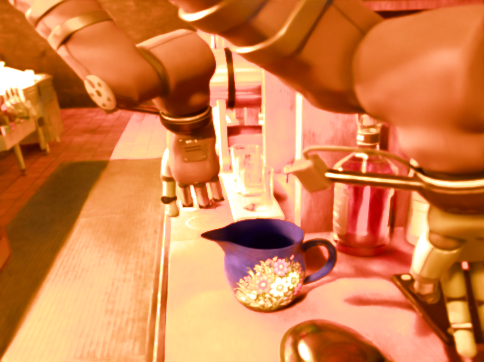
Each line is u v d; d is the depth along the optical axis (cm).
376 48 25.9
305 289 63.6
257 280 54.4
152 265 226.6
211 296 62.6
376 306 59.4
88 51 47.3
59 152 435.0
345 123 72.1
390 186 29.8
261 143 115.7
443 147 26.0
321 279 66.0
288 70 27.4
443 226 30.9
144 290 205.3
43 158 416.7
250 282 54.7
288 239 61.1
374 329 55.1
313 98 29.8
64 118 594.4
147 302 196.6
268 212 85.6
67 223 277.3
